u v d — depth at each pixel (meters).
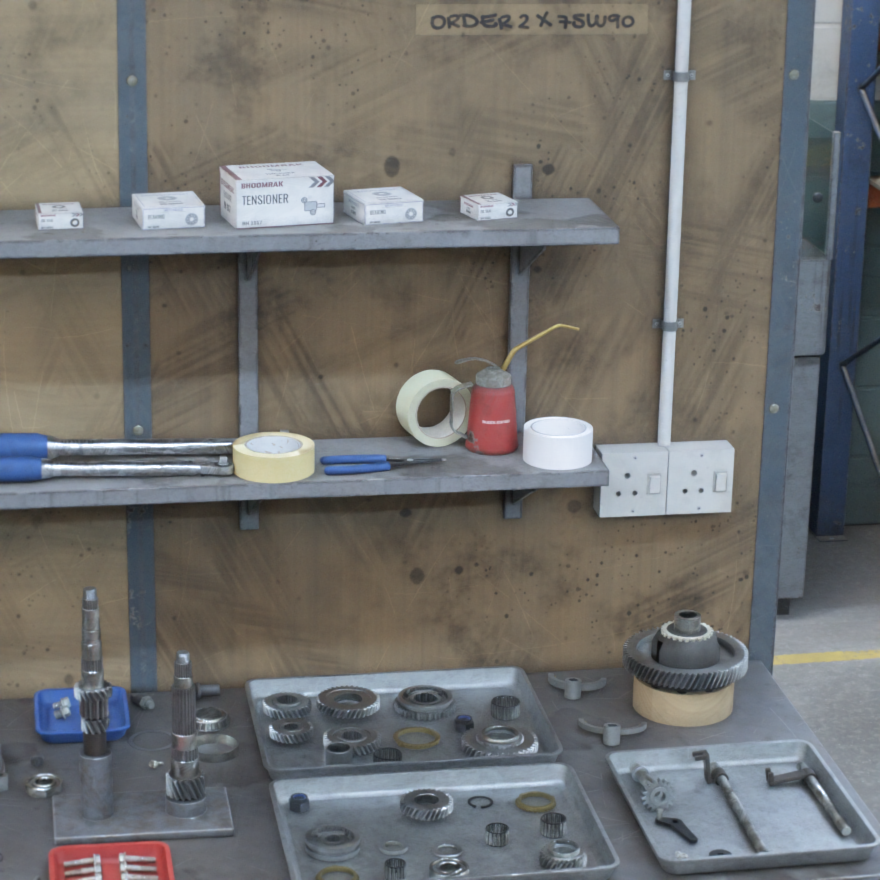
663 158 3.623
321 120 3.516
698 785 3.474
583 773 3.509
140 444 3.540
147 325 3.566
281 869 3.217
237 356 3.606
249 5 3.445
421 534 3.746
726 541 3.840
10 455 3.500
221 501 3.673
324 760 3.527
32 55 3.414
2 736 3.580
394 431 3.686
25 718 3.642
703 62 3.587
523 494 3.657
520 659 3.843
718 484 3.752
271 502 3.688
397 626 3.788
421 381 3.610
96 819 3.307
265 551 3.711
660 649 3.676
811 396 5.965
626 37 3.555
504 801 3.415
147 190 3.502
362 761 3.527
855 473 6.786
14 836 3.284
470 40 3.517
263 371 3.620
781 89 3.621
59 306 3.535
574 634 3.845
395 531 3.737
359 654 3.792
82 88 3.441
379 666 3.804
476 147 3.569
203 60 3.459
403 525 3.737
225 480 3.472
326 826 3.287
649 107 3.595
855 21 6.278
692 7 3.558
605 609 3.841
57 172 3.473
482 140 3.567
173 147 3.491
